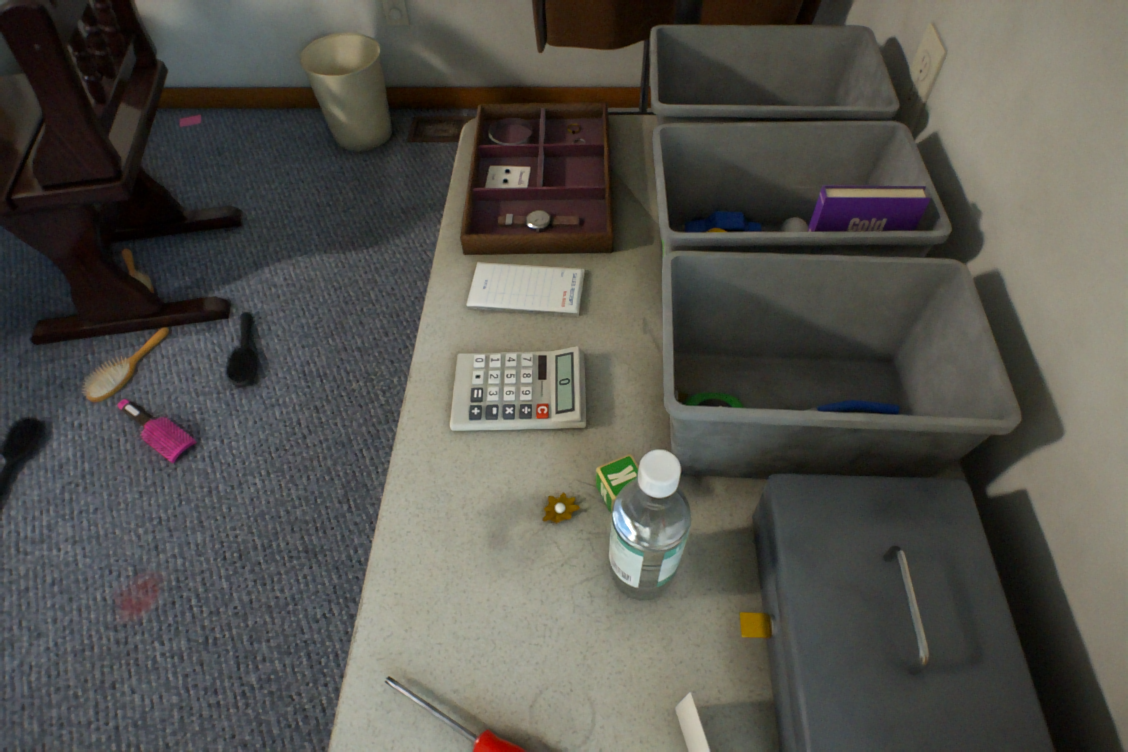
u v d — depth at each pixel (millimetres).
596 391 808
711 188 910
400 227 2077
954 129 820
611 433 775
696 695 616
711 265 727
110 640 1397
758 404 787
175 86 2416
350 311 1889
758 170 888
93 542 1521
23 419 1680
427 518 722
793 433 640
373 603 673
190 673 1356
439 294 904
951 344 702
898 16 983
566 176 1022
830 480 639
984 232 751
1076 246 605
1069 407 609
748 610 658
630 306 882
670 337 658
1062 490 616
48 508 1572
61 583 1469
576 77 2318
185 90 2413
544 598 670
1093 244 584
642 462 515
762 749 590
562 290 891
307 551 1494
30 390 1767
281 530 1524
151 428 1636
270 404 1719
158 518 1550
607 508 723
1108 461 562
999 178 724
